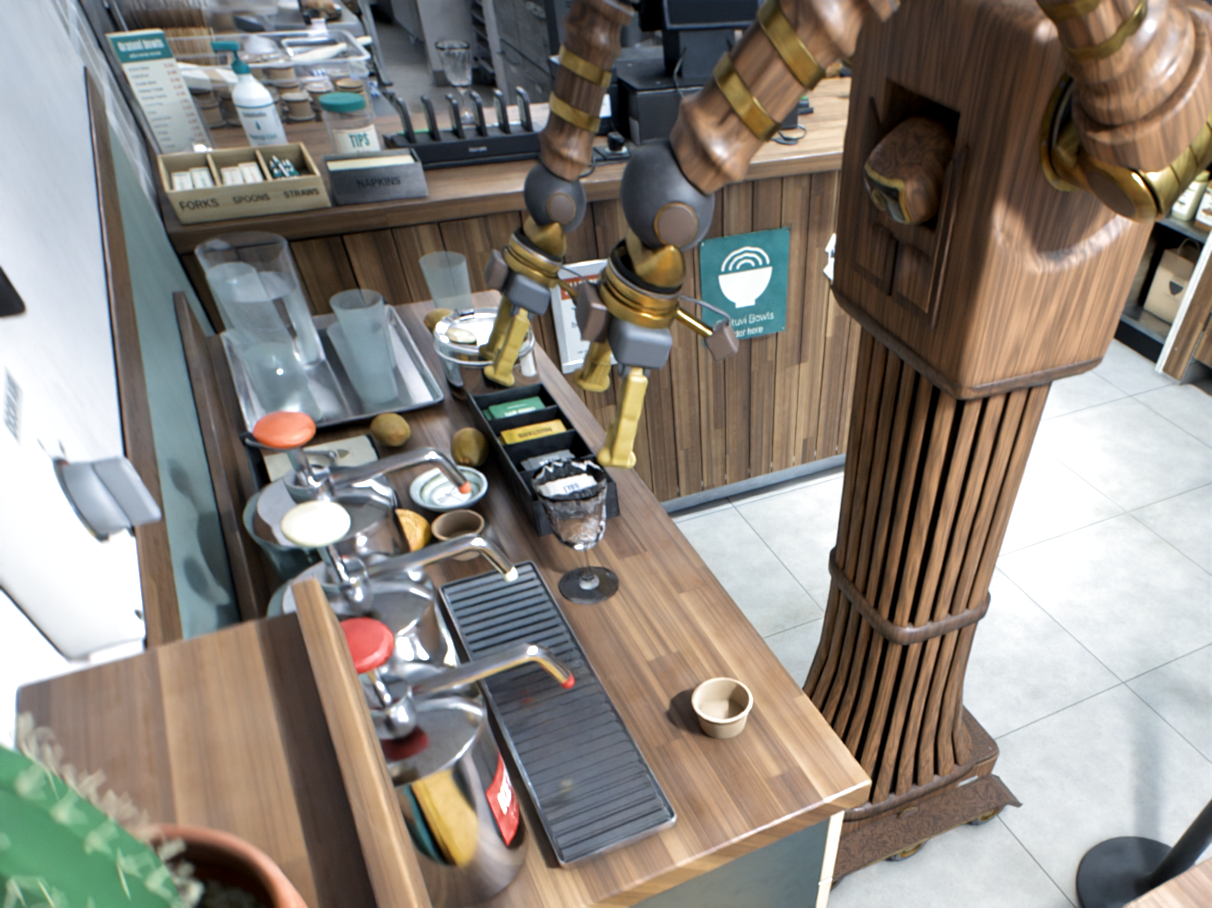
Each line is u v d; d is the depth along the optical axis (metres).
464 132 1.791
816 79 0.560
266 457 1.032
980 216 0.833
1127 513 2.732
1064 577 2.499
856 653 1.459
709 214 0.621
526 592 0.943
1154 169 0.709
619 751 0.801
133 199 1.272
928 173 0.862
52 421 0.396
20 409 0.361
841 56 0.548
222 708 0.337
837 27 0.526
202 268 1.567
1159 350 3.403
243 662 0.354
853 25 0.532
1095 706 2.158
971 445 1.112
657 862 0.737
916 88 0.852
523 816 0.762
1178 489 2.838
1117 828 1.911
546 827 0.750
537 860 0.733
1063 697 2.174
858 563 1.348
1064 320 0.946
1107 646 2.309
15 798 0.142
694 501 2.628
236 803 0.308
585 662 0.888
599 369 0.788
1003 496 1.190
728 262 2.081
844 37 0.532
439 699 0.591
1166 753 2.066
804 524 2.609
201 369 1.119
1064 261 0.890
